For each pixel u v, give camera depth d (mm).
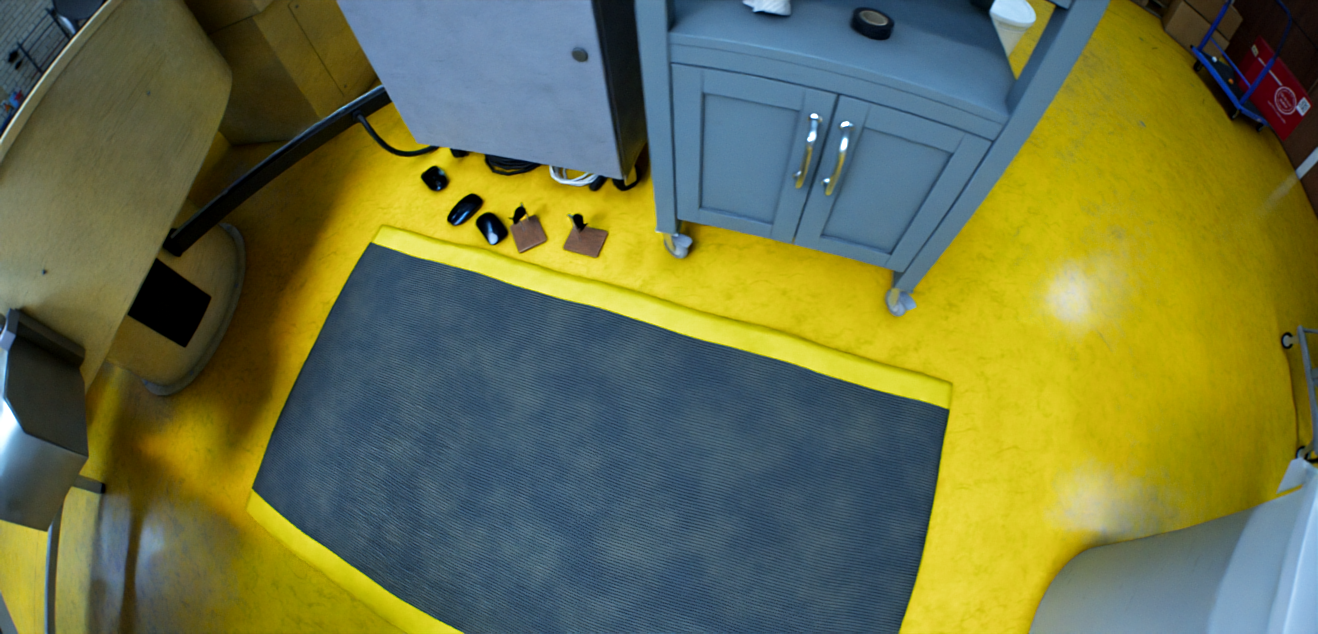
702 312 1037
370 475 931
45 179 342
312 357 1061
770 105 647
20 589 665
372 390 1014
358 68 1431
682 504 878
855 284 1048
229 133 1443
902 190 703
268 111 1309
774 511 857
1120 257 1024
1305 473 208
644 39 590
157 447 984
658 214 967
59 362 432
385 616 802
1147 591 419
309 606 811
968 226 1095
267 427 997
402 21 758
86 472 947
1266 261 950
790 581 800
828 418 920
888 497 846
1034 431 866
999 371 933
